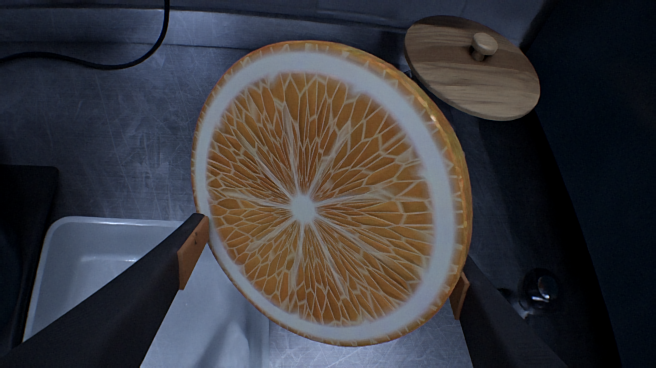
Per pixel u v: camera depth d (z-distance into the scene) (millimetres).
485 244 506
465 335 95
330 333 111
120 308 73
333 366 401
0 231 331
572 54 499
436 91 422
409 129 85
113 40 568
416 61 438
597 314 481
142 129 504
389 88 85
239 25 571
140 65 558
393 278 97
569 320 470
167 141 501
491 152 588
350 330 107
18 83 506
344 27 586
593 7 456
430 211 88
